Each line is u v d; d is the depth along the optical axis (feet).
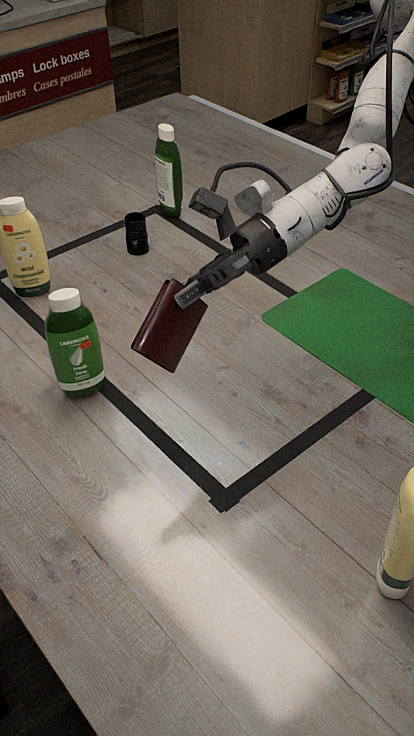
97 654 2.588
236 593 2.766
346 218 5.013
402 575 2.568
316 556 2.887
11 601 2.760
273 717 2.404
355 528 2.989
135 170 5.680
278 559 2.880
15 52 7.750
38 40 7.899
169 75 14.534
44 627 2.674
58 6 7.873
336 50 11.960
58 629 2.666
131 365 3.832
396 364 3.778
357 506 3.076
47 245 4.815
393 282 4.387
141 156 5.881
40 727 4.703
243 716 2.409
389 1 3.133
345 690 2.469
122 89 13.962
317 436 3.399
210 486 3.178
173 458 3.311
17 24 7.576
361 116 2.995
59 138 6.202
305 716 2.405
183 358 3.868
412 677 2.499
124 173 5.642
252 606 2.722
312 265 4.555
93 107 8.938
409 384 3.655
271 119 12.629
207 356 3.877
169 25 15.857
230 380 3.722
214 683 2.497
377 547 2.914
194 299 2.760
